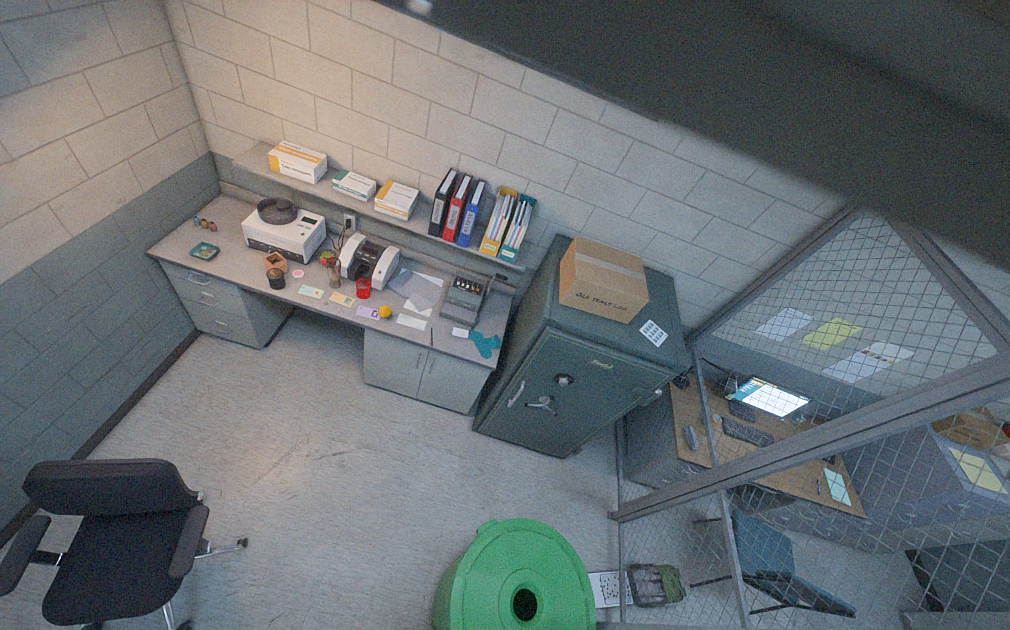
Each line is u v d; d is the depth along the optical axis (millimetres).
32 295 1633
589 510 2872
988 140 276
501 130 1893
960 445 2554
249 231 2214
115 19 1583
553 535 1883
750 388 2724
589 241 1963
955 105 278
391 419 2842
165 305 2379
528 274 2578
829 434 1562
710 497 3252
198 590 1997
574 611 1714
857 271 2107
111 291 1987
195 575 2027
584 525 2794
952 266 1355
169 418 2424
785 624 2794
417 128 1964
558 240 2227
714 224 2056
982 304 1240
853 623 2954
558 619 1677
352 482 2513
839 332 2450
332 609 2108
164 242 2172
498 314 2600
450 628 1551
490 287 2496
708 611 2689
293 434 2582
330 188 2117
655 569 2496
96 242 1823
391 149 2079
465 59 1690
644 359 1922
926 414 1288
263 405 2636
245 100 2024
